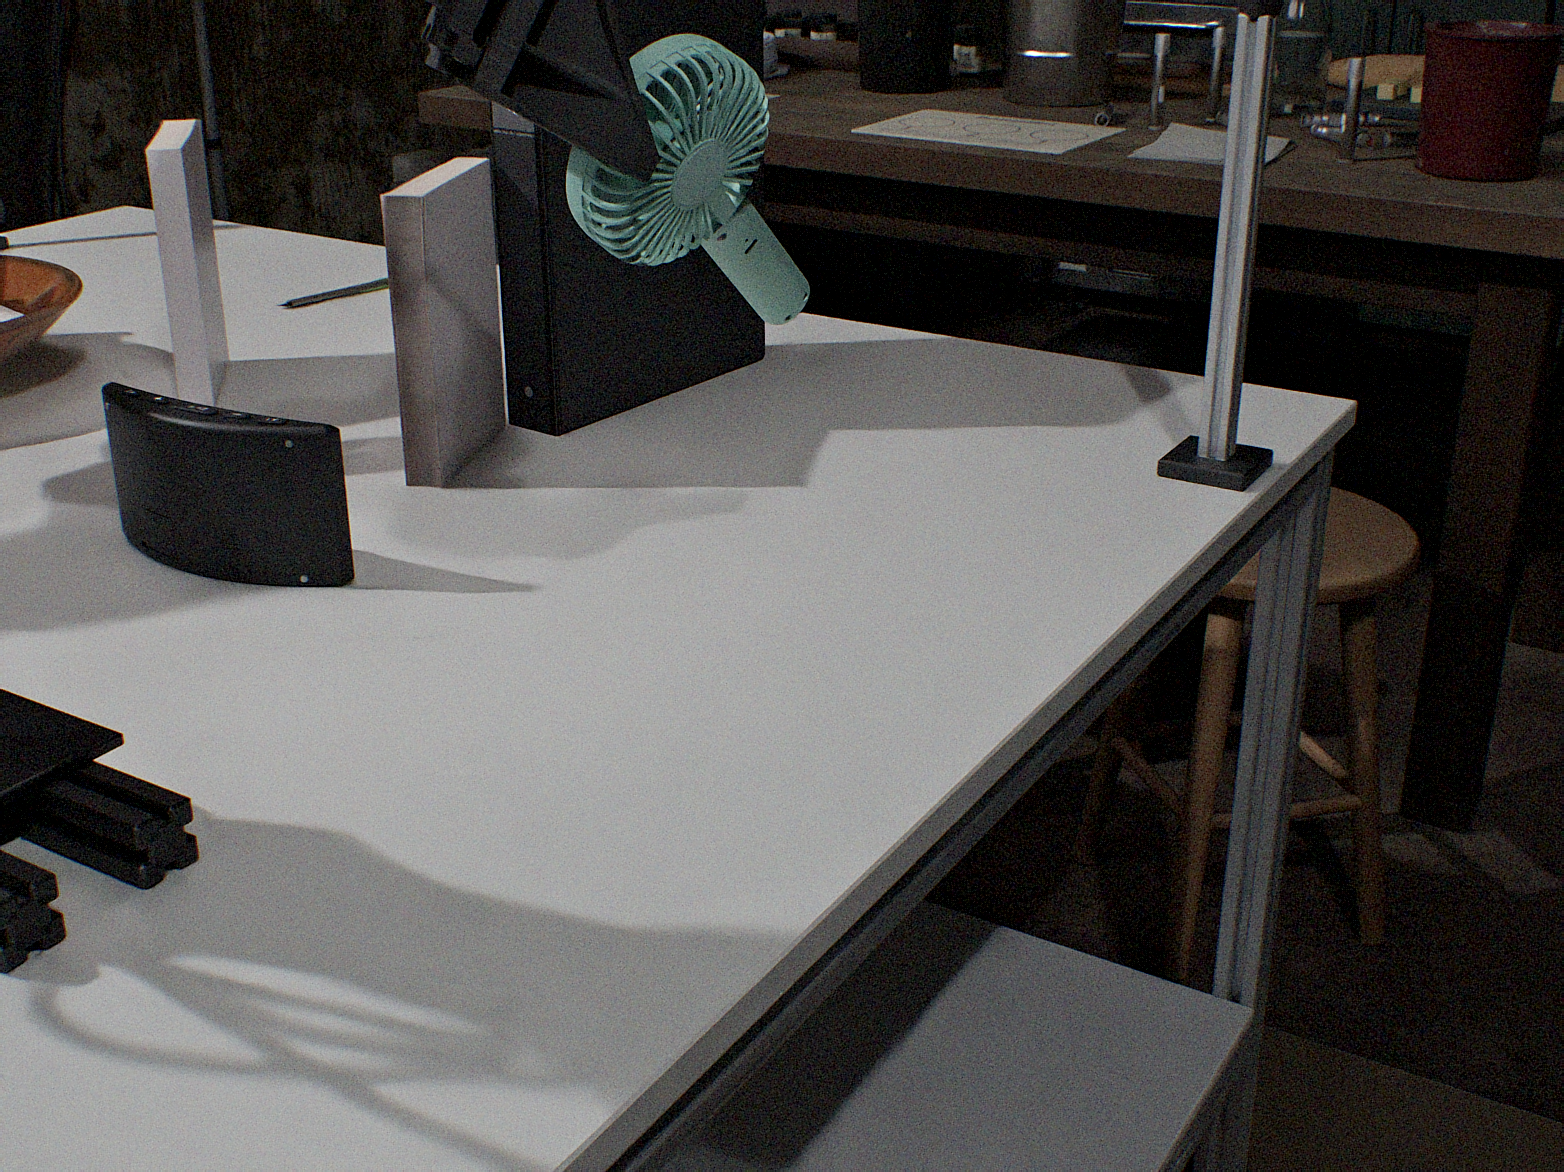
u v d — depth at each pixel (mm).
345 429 1291
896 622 987
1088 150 2218
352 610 1003
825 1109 1400
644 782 827
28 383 1395
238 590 1029
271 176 2982
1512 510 2046
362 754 852
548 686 916
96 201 2712
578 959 701
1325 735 2445
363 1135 609
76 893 744
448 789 821
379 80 3139
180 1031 660
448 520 1128
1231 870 1484
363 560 1069
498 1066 642
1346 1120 1709
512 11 696
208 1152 601
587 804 809
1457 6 3656
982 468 1213
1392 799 2288
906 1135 1372
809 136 2325
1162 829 2223
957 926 1627
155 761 846
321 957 702
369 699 904
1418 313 3897
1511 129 1998
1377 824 1946
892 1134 1374
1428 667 2161
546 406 1270
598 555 1075
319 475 1006
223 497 1018
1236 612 1827
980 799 898
